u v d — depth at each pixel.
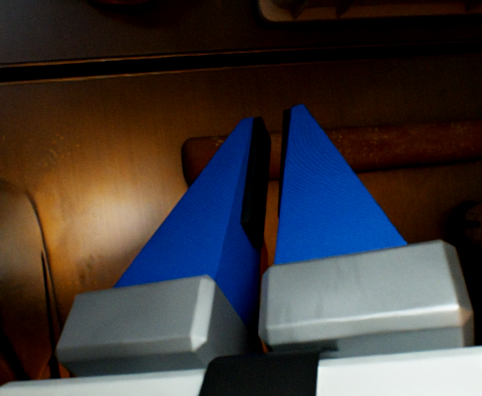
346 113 0.444
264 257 0.367
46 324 0.294
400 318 0.052
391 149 0.410
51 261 0.367
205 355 0.062
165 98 0.399
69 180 0.374
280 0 0.404
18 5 0.371
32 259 0.291
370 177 0.447
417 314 0.051
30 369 0.225
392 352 0.055
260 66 0.424
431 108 0.471
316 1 0.411
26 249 0.278
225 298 0.069
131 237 0.384
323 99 0.439
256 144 0.099
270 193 0.419
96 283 0.375
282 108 0.427
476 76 0.489
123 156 0.387
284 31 0.433
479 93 0.489
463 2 0.469
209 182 0.091
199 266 0.073
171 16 0.405
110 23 0.390
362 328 0.053
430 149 0.422
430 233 0.461
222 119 0.411
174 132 0.399
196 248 0.076
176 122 0.400
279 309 0.058
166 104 0.399
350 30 0.451
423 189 0.462
